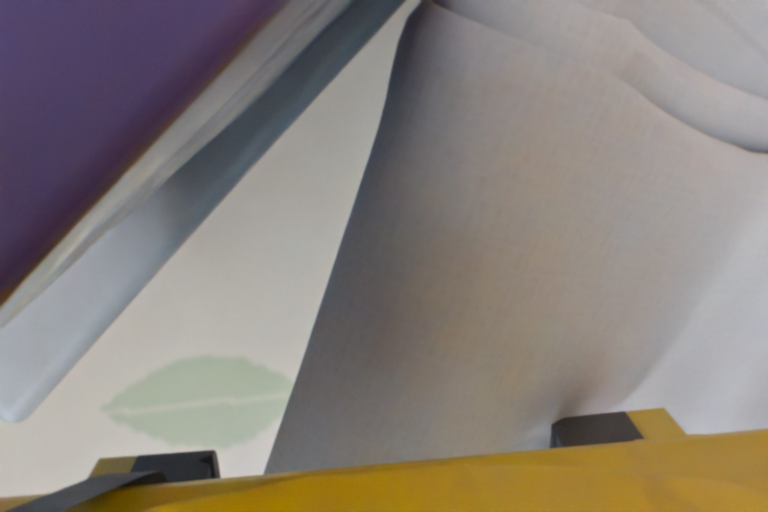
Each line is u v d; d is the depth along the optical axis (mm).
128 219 229
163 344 398
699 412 276
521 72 161
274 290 394
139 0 56
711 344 246
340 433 173
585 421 199
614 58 168
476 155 164
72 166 58
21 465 406
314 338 177
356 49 224
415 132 166
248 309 395
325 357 174
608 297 192
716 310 232
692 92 204
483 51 161
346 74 381
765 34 253
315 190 388
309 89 225
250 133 226
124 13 56
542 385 189
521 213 167
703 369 254
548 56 161
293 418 178
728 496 51
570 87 163
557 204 169
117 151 58
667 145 181
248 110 225
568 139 166
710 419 289
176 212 229
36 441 404
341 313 172
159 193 228
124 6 56
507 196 165
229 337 397
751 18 234
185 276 393
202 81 58
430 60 165
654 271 199
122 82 57
